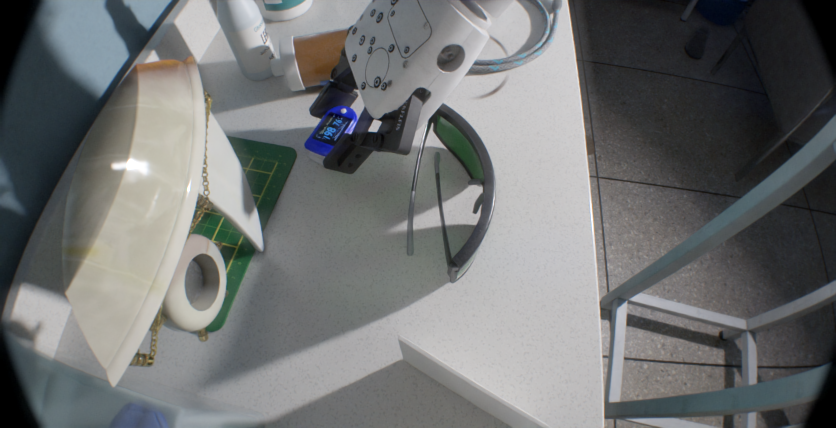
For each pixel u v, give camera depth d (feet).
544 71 1.381
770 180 1.843
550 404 0.869
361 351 0.924
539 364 0.912
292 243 1.056
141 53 1.151
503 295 0.991
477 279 1.011
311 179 1.154
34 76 0.823
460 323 0.957
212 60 1.408
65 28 0.892
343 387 0.885
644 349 3.729
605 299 3.792
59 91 0.921
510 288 1.000
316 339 0.936
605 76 5.548
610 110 5.227
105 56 1.065
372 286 1.000
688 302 3.952
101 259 0.471
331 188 1.140
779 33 3.962
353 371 0.902
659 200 4.552
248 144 1.205
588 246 1.057
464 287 1.001
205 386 0.877
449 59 0.851
